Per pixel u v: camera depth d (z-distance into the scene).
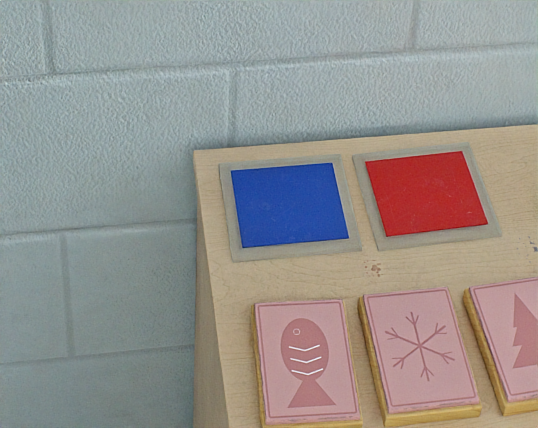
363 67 1.322
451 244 1.268
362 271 1.238
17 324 1.491
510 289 1.210
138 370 1.584
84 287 1.469
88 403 1.610
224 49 1.276
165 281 1.486
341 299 1.189
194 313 1.531
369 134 1.386
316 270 1.235
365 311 1.187
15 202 1.364
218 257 1.237
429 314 1.184
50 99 1.280
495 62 1.349
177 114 1.321
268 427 1.100
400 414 1.117
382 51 1.314
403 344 1.160
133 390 1.608
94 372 1.572
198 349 1.478
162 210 1.409
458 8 1.293
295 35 1.280
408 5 1.279
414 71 1.338
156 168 1.366
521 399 1.133
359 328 1.193
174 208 1.410
